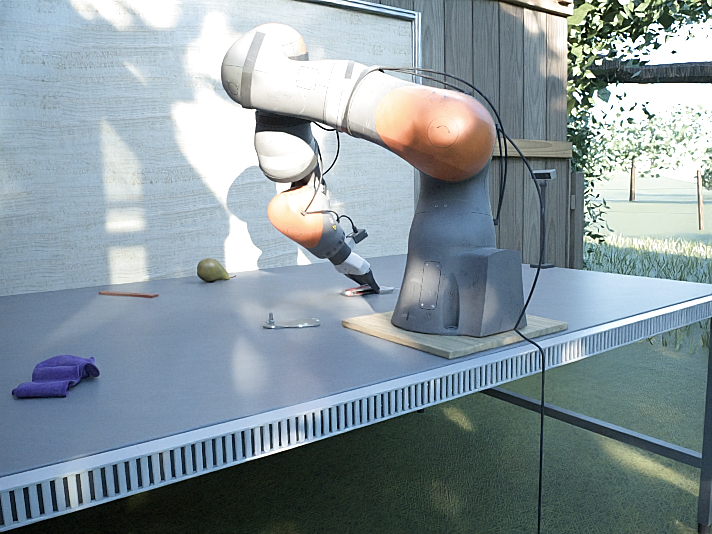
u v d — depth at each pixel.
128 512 1.847
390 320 1.199
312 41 2.209
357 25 2.318
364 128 1.112
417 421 2.547
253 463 2.181
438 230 1.085
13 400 0.805
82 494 0.607
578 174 3.485
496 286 1.045
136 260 1.907
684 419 2.468
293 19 2.155
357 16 2.314
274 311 1.387
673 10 4.520
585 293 1.519
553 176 1.951
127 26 1.825
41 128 1.712
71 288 1.800
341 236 1.488
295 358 0.991
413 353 1.004
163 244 1.954
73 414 0.751
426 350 1.006
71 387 0.859
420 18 2.460
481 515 1.791
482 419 2.549
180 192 1.972
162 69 1.900
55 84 1.723
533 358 1.020
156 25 1.876
